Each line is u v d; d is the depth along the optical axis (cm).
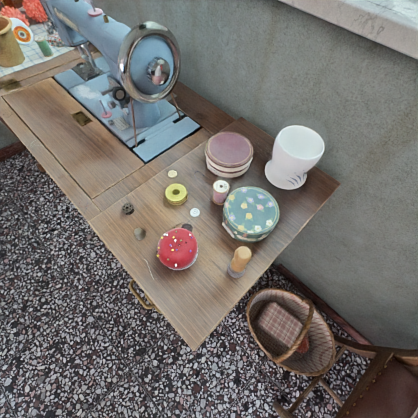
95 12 42.6
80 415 86.5
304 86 47.2
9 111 57.9
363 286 76.0
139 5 67.6
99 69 67.4
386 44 32.0
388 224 53.7
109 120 56.0
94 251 117.9
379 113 40.5
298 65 45.4
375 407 54.9
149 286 36.8
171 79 44.9
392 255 58.8
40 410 86.7
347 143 48.3
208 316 35.0
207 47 59.1
